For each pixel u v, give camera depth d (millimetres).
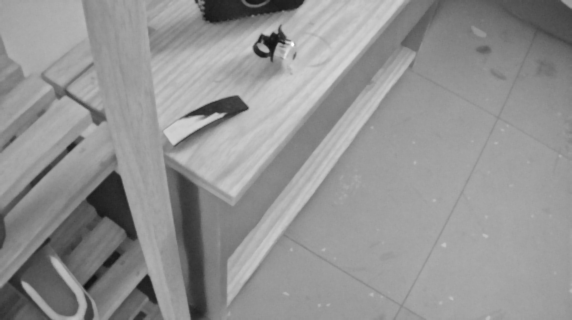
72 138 469
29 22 564
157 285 664
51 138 450
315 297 989
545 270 1076
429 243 1084
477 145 1255
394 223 1102
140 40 343
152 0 725
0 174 422
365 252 1056
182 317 768
